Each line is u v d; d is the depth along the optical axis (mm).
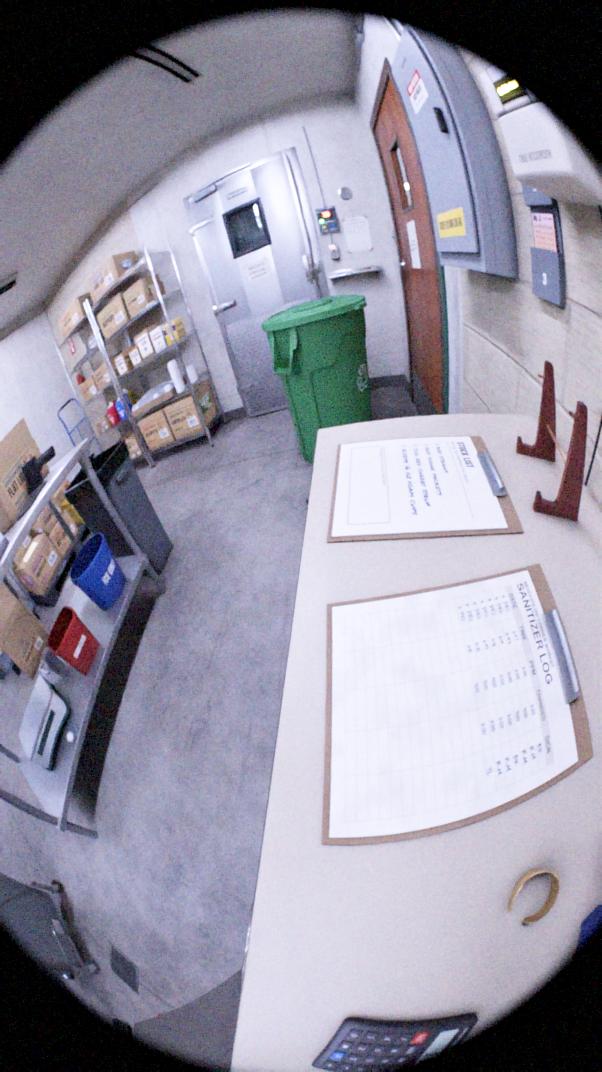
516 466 393
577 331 238
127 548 1559
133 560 1426
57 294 1772
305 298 1982
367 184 1297
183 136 831
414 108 221
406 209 970
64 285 1726
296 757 246
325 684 287
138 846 703
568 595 236
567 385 324
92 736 1061
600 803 79
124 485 1375
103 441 3245
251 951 119
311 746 250
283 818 210
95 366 2512
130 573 1361
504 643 240
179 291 2006
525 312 399
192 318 2190
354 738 240
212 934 472
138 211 1404
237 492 1993
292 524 1625
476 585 293
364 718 249
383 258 1717
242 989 84
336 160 1184
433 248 824
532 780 147
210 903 562
